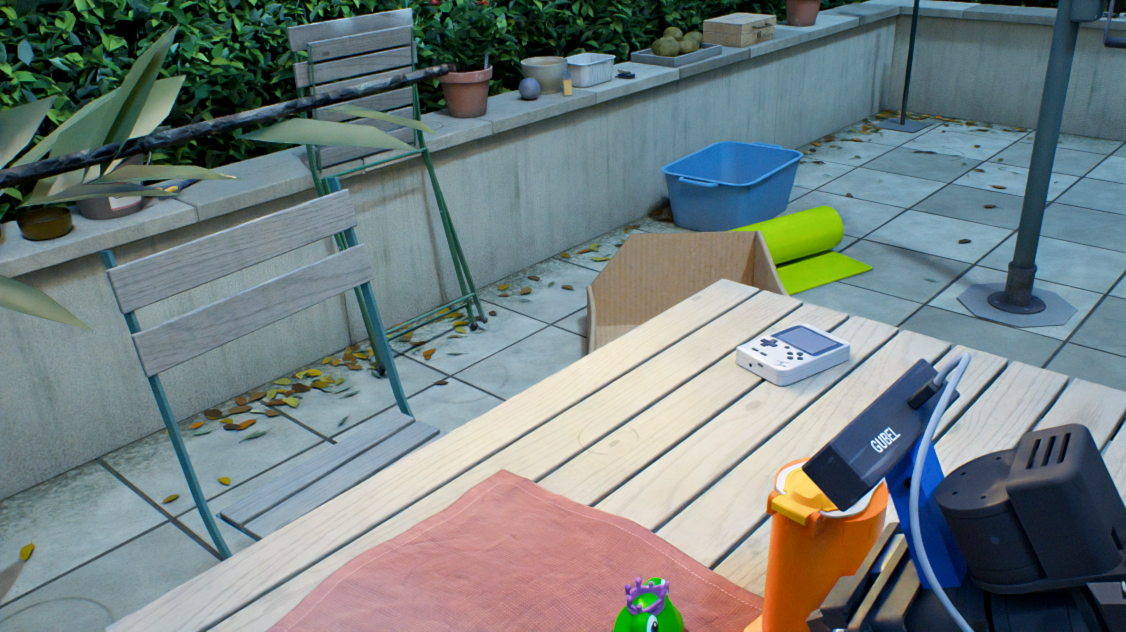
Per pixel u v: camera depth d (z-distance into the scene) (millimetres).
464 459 968
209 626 768
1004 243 3387
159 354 1254
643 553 825
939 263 3241
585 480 929
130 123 221
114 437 2324
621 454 968
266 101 3019
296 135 231
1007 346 2682
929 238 3453
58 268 2120
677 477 929
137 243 2241
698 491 909
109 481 2219
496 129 2986
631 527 855
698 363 1138
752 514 872
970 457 944
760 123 4248
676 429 1007
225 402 2536
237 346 2519
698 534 849
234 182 2455
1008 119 4818
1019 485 439
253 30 2794
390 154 2698
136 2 2478
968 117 4947
